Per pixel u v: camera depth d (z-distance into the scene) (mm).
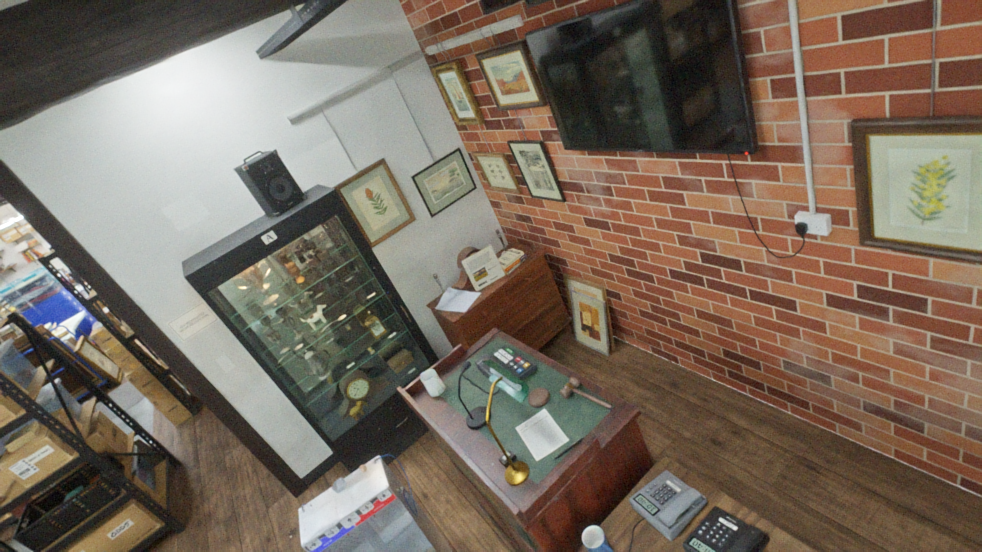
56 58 1636
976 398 1876
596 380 3524
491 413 2216
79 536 3546
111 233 2803
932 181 1549
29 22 1583
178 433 5228
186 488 4373
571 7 2280
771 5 1634
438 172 3805
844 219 1866
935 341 1870
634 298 3294
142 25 1739
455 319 3380
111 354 4978
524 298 3689
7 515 4974
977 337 1743
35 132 2545
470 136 3735
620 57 2134
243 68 2984
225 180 3056
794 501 2378
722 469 2642
